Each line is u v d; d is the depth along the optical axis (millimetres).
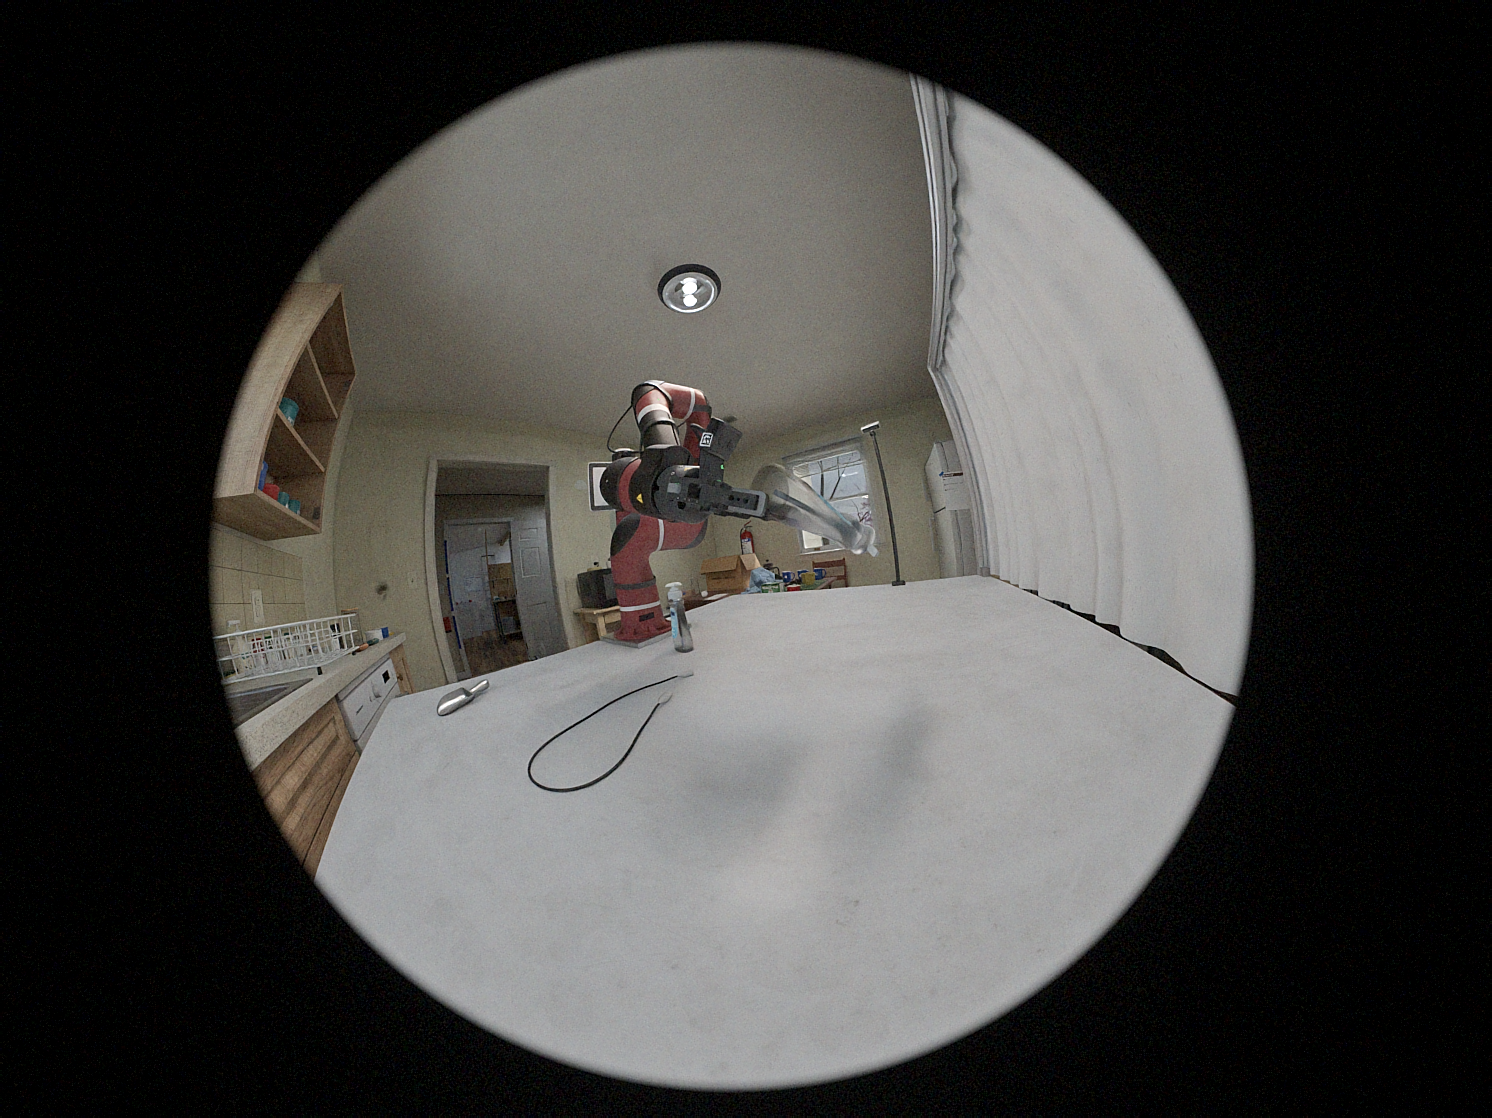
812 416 2507
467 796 120
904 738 202
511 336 788
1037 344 180
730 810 164
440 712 254
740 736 272
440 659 1010
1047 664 186
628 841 127
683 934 53
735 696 373
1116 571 135
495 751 209
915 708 243
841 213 402
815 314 1107
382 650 371
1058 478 284
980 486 767
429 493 1005
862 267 699
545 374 1209
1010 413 387
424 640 935
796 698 339
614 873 94
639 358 1361
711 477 299
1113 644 110
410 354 432
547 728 287
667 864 109
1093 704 81
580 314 860
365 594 592
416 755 135
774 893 82
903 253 534
